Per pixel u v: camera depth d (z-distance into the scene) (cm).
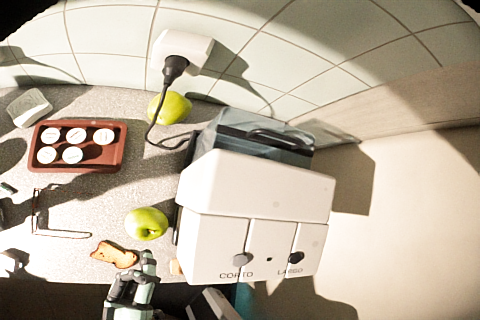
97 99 32.7
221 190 21.7
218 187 21.5
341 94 35.8
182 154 45.2
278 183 24.9
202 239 21.5
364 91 33.3
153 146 41.7
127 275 31.3
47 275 32.6
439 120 36.8
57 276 34.0
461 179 37.9
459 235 37.9
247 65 28.6
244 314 136.1
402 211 52.8
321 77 30.4
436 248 42.8
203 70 30.4
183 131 44.2
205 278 22.2
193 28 17.5
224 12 14.2
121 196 40.2
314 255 29.9
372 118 45.9
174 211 46.6
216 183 21.3
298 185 26.4
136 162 40.6
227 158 21.4
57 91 26.9
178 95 34.4
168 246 46.9
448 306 35.8
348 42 18.8
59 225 33.9
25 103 21.2
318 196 28.4
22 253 29.2
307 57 24.6
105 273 40.0
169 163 44.2
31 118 24.1
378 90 31.6
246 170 22.7
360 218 65.9
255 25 17.3
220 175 21.3
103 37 15.5
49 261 32.9
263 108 48.3
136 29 15.6
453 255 38.4
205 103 45.1
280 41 20.9
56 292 94.6
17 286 78.2
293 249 27.9
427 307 40.8
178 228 43.8
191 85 36.5
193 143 43.2
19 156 26.5
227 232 22.7
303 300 85.4
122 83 32.6
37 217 30.8
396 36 14.5
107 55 21.0
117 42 17.9
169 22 15.4
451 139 39.0
